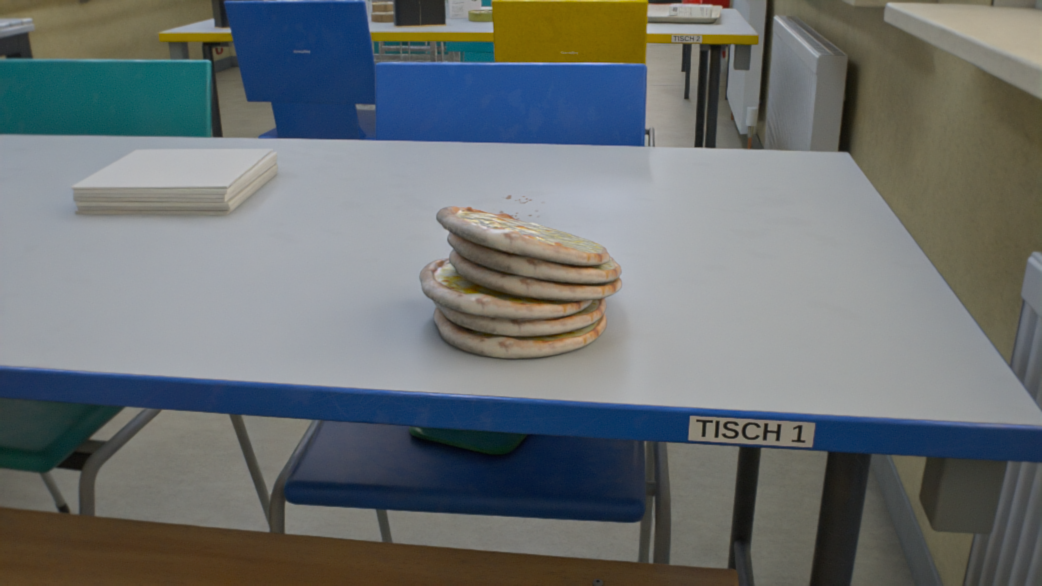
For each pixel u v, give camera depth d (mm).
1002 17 1171
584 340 657
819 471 1857
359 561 901
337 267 813
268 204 993
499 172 1106
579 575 880
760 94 4261
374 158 1175
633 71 1289
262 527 1700
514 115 1313
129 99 1401
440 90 1318
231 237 892
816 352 649
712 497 1779
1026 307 900
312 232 904
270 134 2623
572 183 1058
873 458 1862
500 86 1309
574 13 2287
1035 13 1227
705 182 1059
